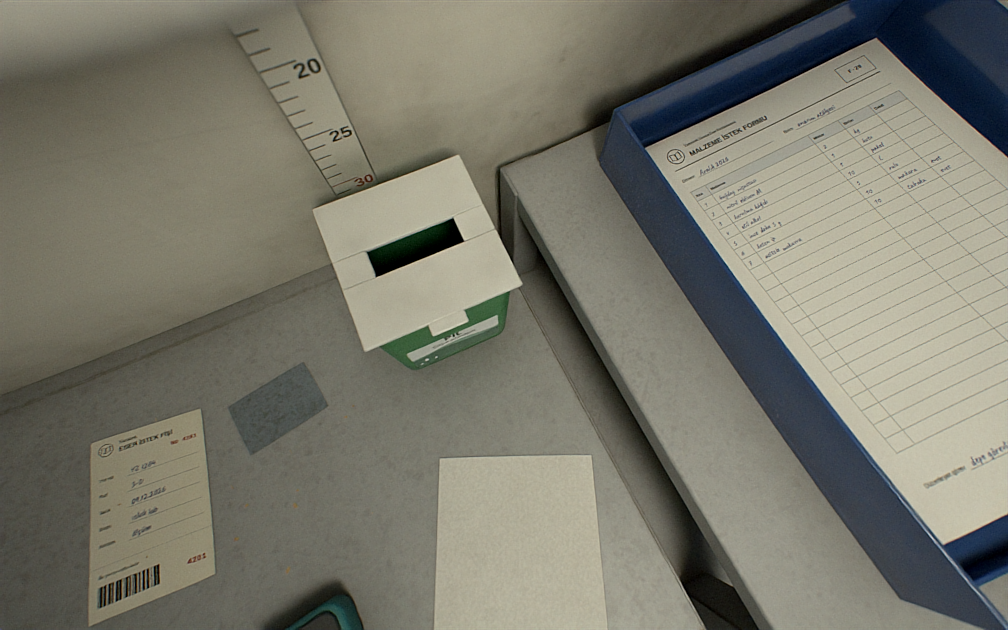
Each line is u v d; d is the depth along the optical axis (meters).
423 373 0.409
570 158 0.406
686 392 0.343
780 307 0.341
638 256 0.377
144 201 0.298
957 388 0.323
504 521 0.371
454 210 0.321
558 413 0.397
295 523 0.373
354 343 0.418
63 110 0.238
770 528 0.316
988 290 0.344
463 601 0.355
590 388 0.523
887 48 0.424
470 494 0.377
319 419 0.397
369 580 0.361
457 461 0.385
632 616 0.353
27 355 0.379
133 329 0.403
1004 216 0.361
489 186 0.451
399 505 0.376
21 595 0.364
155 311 0.394
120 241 0.318
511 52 0.323
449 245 0.431
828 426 0.285
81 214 0.290
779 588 0.306
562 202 0.392
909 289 0.344
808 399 0.290
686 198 0.369
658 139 0.401
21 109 0.232
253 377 0.409
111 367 0.414
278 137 0.298
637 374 0.347
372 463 0.386
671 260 0.361
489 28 0.298
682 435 0.333
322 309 0.428
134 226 0.312
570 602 0.355
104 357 0.416
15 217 0.276
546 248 0.384
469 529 0.370
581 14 0.324
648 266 0.374
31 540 0.375
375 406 0.400
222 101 0.264
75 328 0.373
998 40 0.370
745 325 0.312
